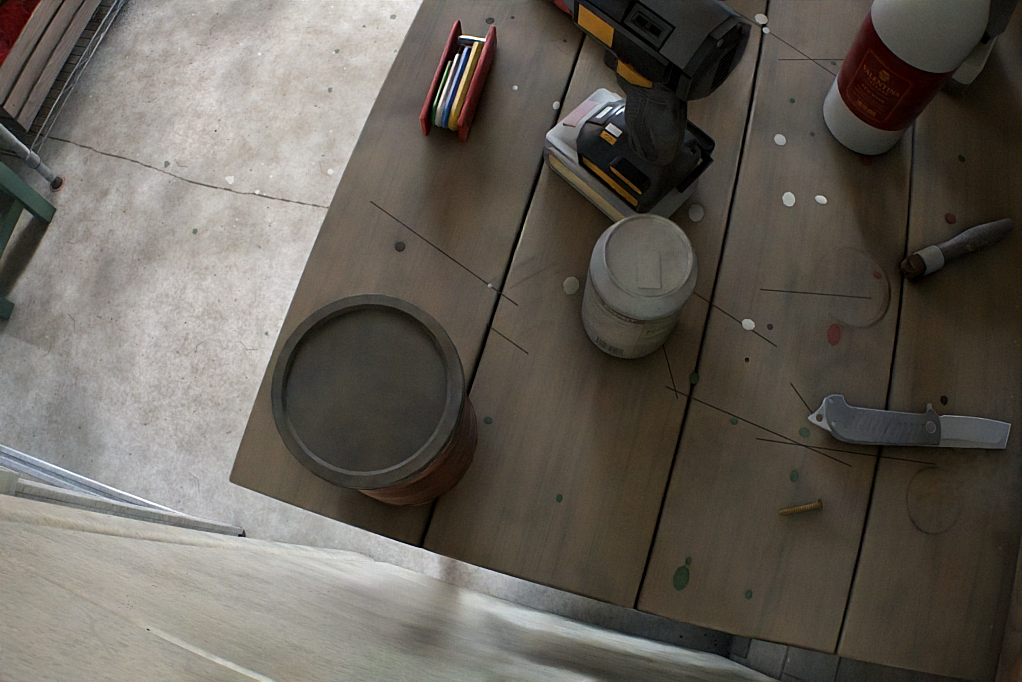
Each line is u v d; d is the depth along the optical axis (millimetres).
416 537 528
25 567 242
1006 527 526
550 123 620
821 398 556
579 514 533
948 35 446
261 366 1493
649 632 1353
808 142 617
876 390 557
